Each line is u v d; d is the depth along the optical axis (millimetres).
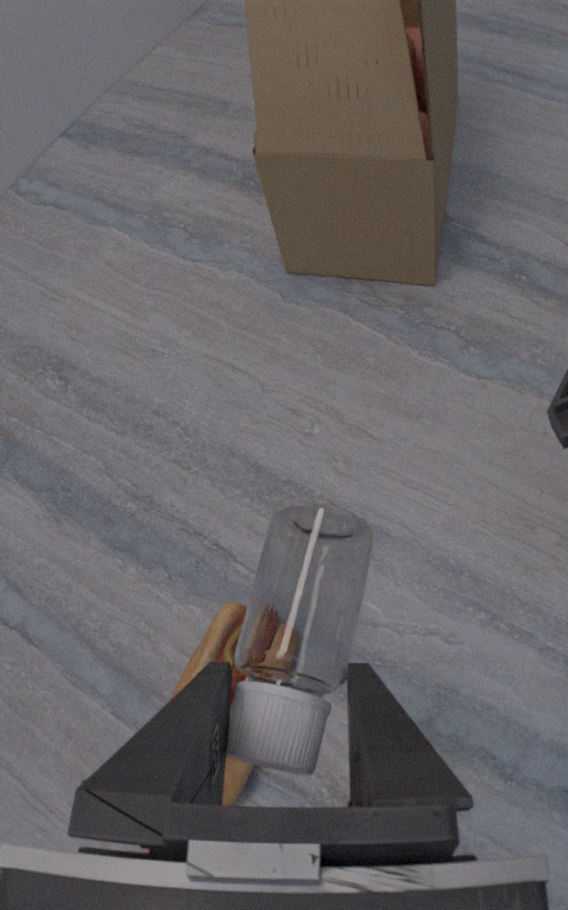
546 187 588
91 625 484
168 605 481
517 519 463
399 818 112
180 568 492
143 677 461
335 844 109
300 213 520
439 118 458
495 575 449
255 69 425
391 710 168
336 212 509
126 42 764
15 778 441
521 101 646
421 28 354
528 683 413
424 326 545
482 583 448
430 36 379
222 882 107
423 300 556
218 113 714
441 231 568
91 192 692
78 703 459
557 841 365
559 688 407
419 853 113
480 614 439
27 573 511
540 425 490
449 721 412
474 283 555
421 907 102
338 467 505
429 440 501
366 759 138
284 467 512
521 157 610
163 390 562
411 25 578
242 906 104
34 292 642
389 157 448
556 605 431
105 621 484
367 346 546
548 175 595
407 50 388
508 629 431
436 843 109
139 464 536
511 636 429
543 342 519
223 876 105
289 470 511
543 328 525
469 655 429
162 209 659
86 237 662
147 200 669
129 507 521
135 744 146
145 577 493
